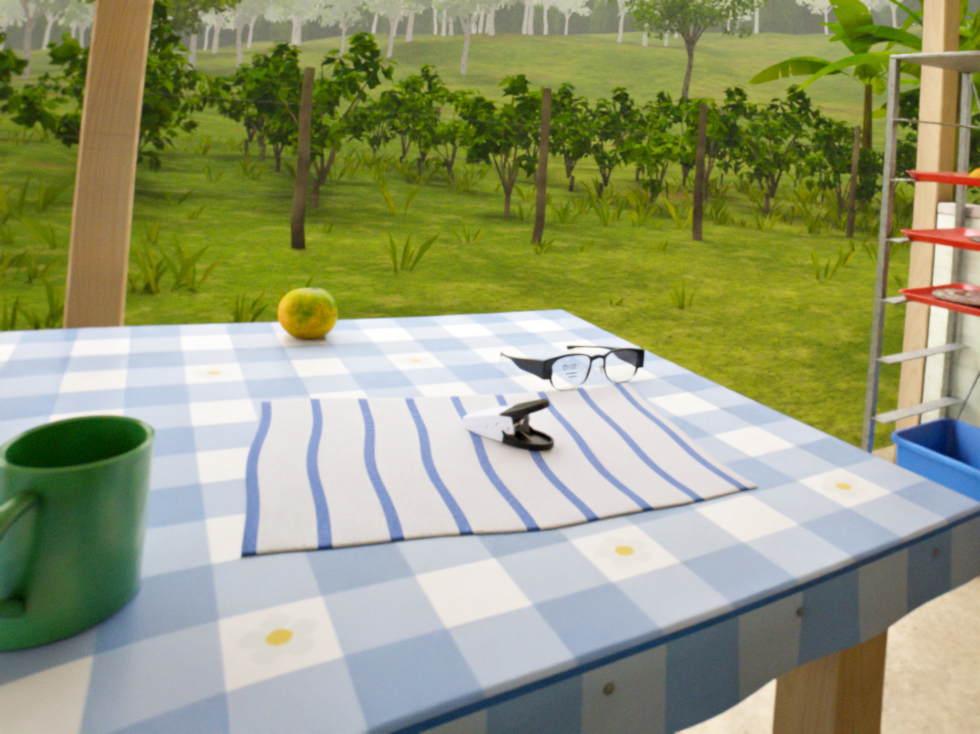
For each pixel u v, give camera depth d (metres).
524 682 0.398
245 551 0.489
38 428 0.442
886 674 1.427
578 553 0.534
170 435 0.653
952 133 2.518
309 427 0.708
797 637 0.509
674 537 0.567
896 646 1.514
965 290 2.200
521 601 0.469
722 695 0.464
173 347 0.892
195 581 0.453
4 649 0.387
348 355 0.945
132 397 0.727
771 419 0.840
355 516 0.553
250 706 0.362
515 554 0.525
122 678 0.374
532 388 0.892
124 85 1.251
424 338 1.058
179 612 0.424
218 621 0.420
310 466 0.627
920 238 2.097
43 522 0.392
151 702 0.361
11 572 0.389
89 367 0.793
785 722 0.637
